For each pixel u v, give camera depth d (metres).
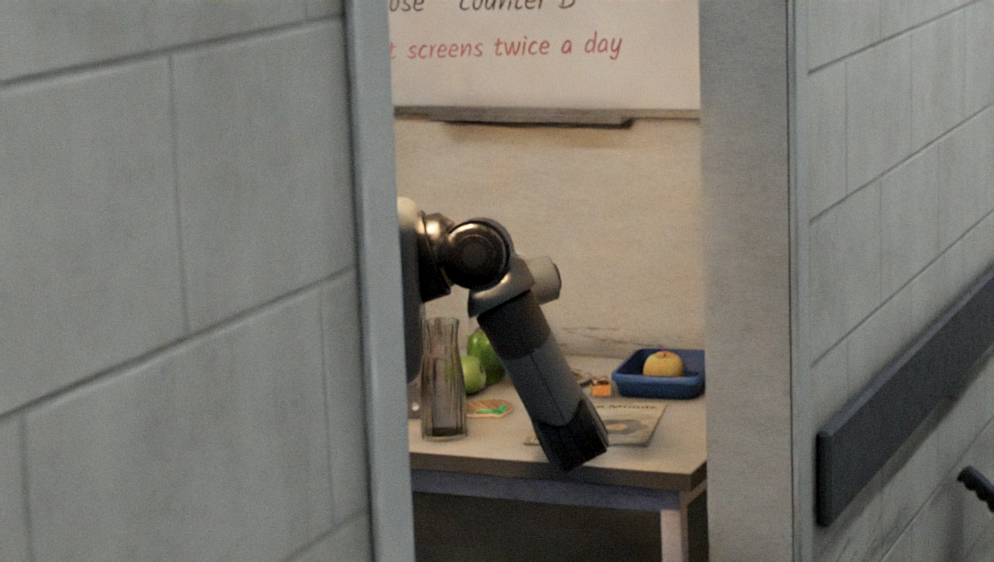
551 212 4.473
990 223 4.306
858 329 3.408
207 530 1.656
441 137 4.532
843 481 3.278
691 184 4.349
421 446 3.878
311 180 1.779
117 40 1.517
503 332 3.187
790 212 3.027
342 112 1.823
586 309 4.486
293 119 1.747
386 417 1.895
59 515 1.480
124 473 1.549
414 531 4.739
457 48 4.467
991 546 4.464
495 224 3.191
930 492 3.926
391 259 1.890
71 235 1.477
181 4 1.589
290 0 1.735
